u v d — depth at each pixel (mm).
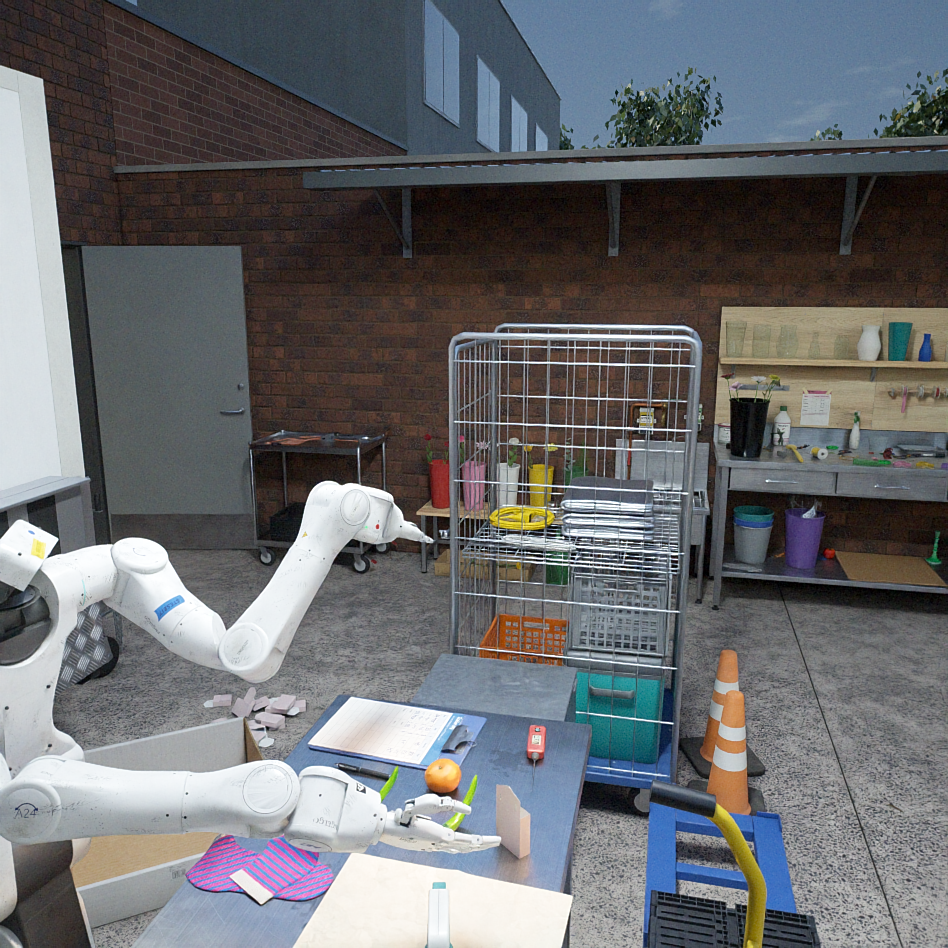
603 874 2649
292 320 5660
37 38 4969
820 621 4641
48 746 1344
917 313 4733
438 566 5349
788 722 3570
